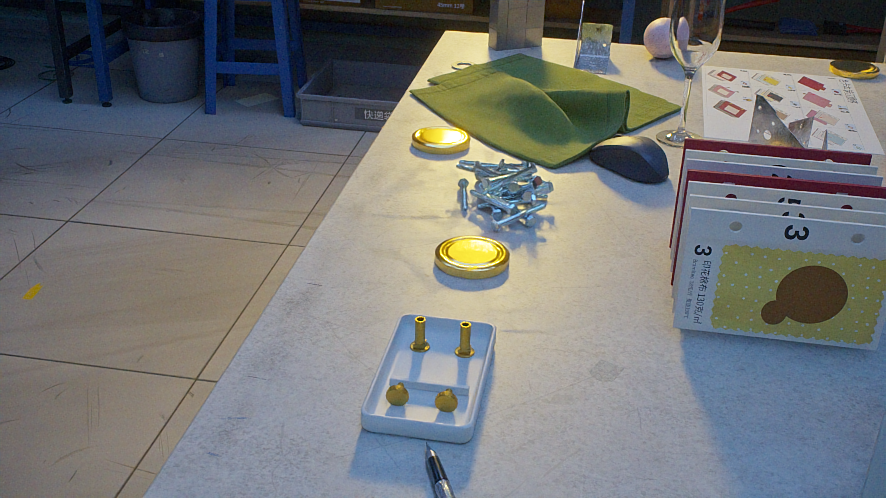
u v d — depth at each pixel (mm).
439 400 726
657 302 885
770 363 806
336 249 956
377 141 1199
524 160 1160
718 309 814
